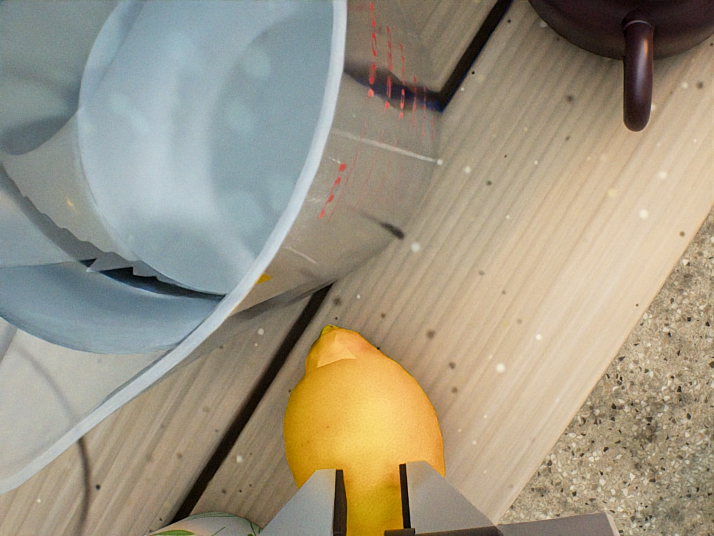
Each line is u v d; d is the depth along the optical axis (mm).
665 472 1076
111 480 344
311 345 300
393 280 318
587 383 304
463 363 313
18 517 354
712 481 1064
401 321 318
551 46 303
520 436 310
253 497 331
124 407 341
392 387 284
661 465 1077
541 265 307
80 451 346
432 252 314
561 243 305
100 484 345
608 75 300
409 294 317
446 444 315
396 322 318
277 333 327
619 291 301
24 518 354
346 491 274
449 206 313
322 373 288
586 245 303
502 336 310
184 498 339
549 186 305
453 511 238
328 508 246
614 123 300
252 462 331
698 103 294
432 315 315
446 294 314
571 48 302
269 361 329
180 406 336
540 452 309
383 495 273
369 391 280
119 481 343
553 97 304
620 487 1089
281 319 326
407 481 256
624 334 302
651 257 299
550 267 306
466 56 317
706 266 1059
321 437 277
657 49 268
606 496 1093
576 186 303
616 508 1090
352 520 277
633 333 1081
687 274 1065
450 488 250
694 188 295
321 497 252
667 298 1071
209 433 334
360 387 280
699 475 1067
